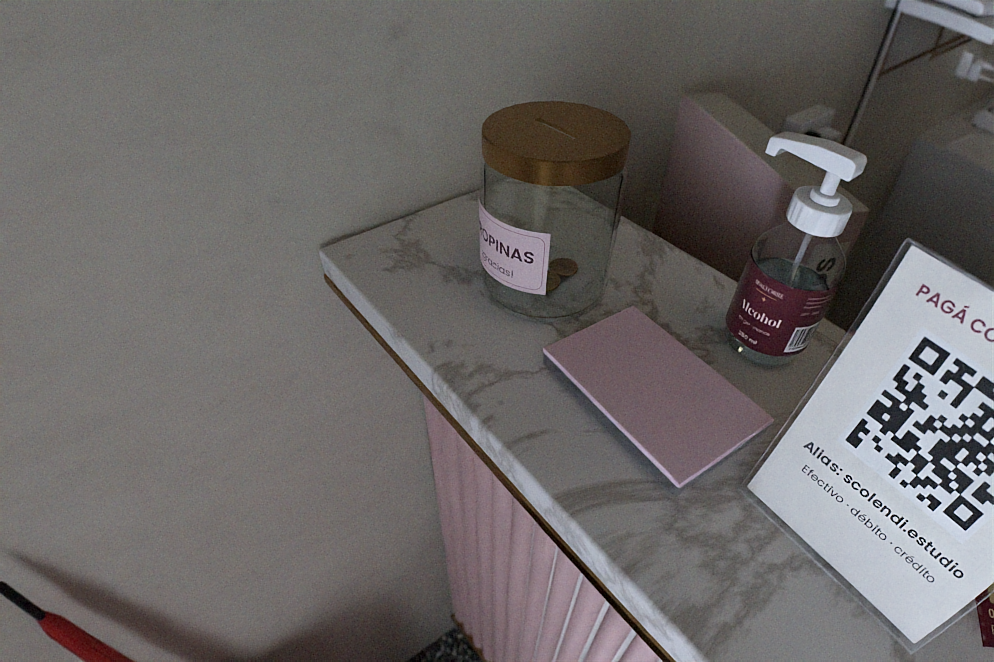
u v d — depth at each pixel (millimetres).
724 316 369
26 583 426
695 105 546
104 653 478
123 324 367
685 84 603
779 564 244
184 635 609
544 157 283
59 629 430
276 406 501
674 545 252
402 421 636
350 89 375
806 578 238
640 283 395
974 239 1308
